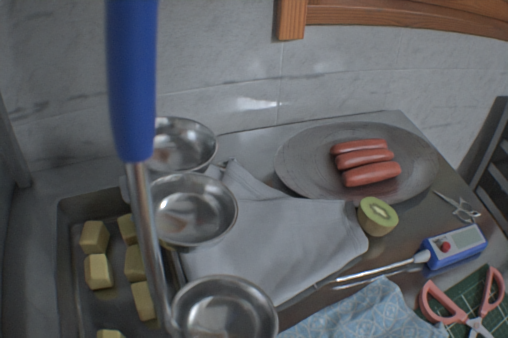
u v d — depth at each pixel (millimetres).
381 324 365
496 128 968
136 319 365
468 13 677
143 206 119
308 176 540
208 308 235
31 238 432
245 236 446
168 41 504
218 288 237
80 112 530
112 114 93
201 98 591
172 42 507
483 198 1010
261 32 541
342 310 383
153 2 76
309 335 361
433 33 635
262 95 625
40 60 444
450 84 754
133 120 93
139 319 365
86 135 562
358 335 357
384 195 505
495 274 396
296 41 570
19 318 336
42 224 453
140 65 84
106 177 532
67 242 415
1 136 427
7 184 471
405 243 459
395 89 711
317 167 558
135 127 95
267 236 446
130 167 107
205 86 578
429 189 538
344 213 478
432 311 375
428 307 369
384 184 535
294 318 380
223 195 335
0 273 371
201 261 365
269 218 465
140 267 387
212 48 536
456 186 545
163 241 283
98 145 583
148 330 356
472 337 332
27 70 444
